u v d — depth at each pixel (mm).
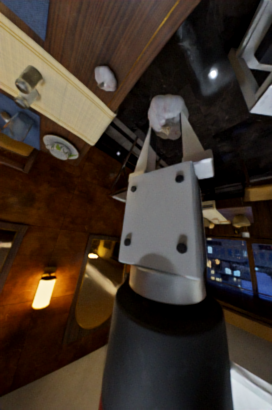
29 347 790
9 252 798
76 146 601
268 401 937
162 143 1393
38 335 839
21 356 752
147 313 61
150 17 207
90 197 1321
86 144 579
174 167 85
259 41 471
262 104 402
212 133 1175
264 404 926
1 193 824
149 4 193
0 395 645
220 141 1251
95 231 1304
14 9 202
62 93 361
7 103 403
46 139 553
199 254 60
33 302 856
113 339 60
